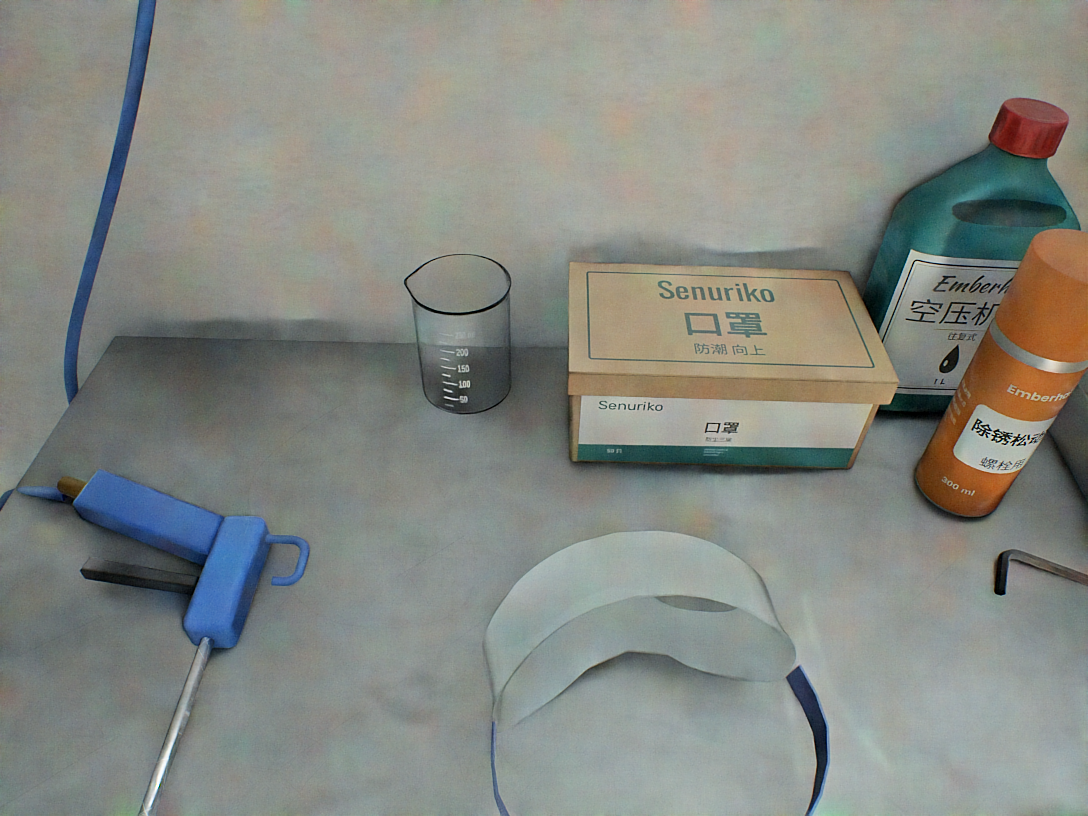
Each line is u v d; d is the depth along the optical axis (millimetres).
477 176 561
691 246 597
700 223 583
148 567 471
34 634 435
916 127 525
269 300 643
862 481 531
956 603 461
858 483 530
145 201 580
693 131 533
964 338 527
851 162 545
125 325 665
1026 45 483
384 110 528
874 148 537
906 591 467
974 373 457
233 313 654
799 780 386
